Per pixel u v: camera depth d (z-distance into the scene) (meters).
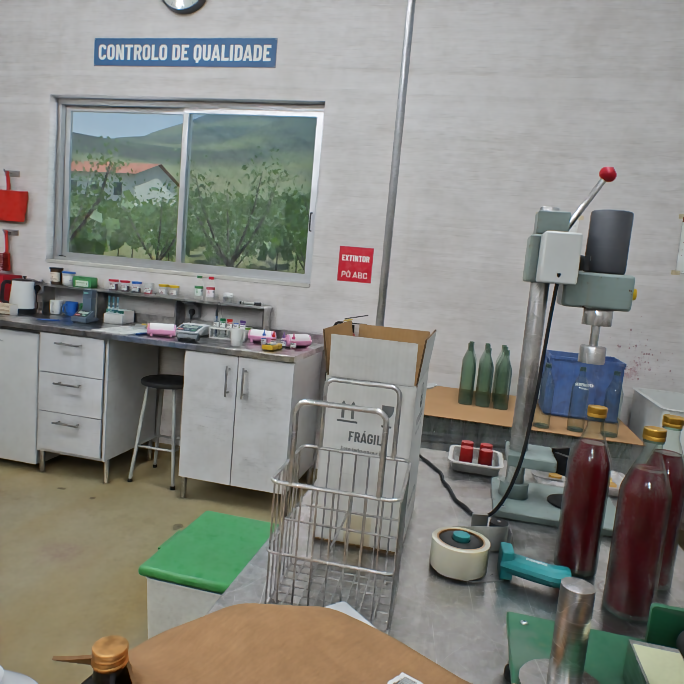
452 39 3.325
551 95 3.236
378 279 3.559
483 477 1.503
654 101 3.122
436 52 3.352
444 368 3.521
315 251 3.633
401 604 0.892
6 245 4.093
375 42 3.425
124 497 3.317
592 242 1.235
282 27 3.542
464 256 3.429
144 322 3.938
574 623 0.589
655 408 2.772
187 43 3.687
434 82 3.371
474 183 3.375
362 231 3.553
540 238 1.233
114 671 0.520
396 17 3.384
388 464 1.030
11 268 4.157
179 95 3.737
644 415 2.929
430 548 1.084
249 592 0.887
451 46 3.330
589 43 3.167
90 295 3.698
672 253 3.175
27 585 2.386
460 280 3.448
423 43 3.364
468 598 0.925
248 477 3.221
